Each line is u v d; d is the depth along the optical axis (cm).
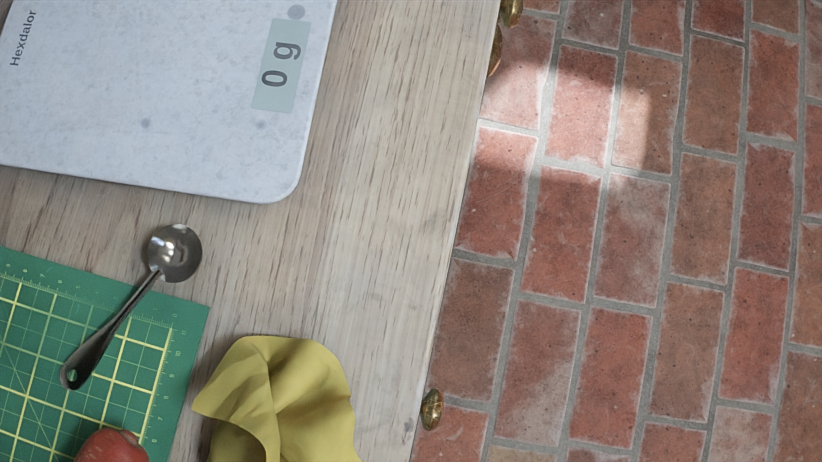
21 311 47.0
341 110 50.8
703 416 129.3
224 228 48.8
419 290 47.8
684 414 129.5
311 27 50.4
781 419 128.9
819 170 141.0
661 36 148.0
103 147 48.3
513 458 127.8
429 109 50.9
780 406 129.6
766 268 136.3
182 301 47.3
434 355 132.3
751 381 130.8
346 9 52.8
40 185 49.5
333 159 50.0
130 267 48.1
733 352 132.1
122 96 49.2
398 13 52.7
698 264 136.3
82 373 45.7
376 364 46.7
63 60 49.9
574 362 132.1
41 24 50.7
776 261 136.4
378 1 52.9
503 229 138.0
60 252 48.4
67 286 47.5
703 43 147.7
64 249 48.4
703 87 145.3
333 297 47.7
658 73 145.9
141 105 49.0
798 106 144.6
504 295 135.0
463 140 50.3
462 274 135.9
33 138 48.5
